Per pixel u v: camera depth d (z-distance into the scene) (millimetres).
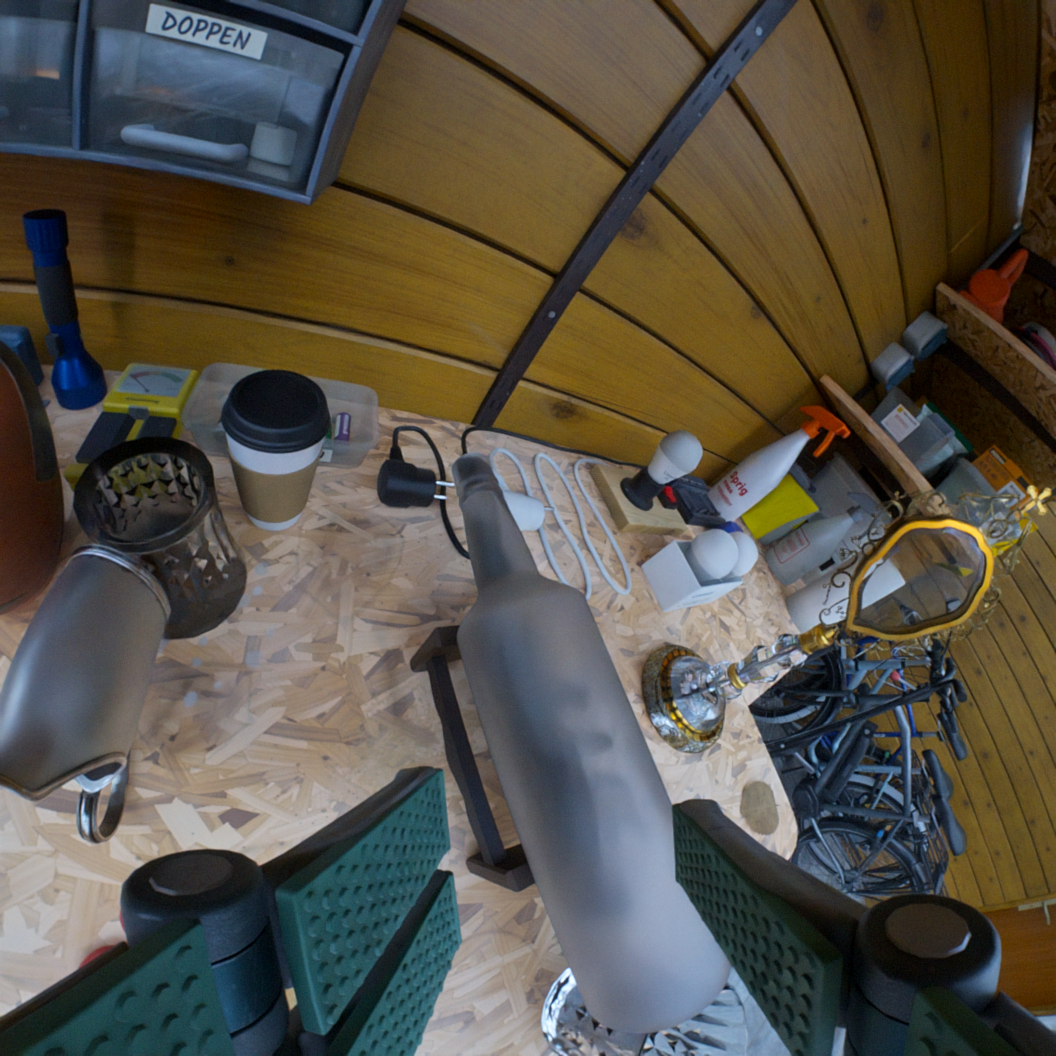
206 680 159
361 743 190
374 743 194
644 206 278
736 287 383
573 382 456
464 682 251
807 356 531
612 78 174
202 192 156
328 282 259
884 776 1523
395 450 319
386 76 143
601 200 266
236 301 235
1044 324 403
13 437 71
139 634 107
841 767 1167
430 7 111
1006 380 400
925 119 182
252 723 162
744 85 180
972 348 443
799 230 320
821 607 593
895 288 423
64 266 113
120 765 90
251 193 174
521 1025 116
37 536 95
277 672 186
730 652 452
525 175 234
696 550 397
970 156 210
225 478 234
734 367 513
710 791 294
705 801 83
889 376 569
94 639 84
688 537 582
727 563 380
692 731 308
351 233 232
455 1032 103
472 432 439
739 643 478
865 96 174
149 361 233
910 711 1269
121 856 85
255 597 203
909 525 181
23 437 76
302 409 183
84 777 81
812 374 582
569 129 208
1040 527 1013
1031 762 877
